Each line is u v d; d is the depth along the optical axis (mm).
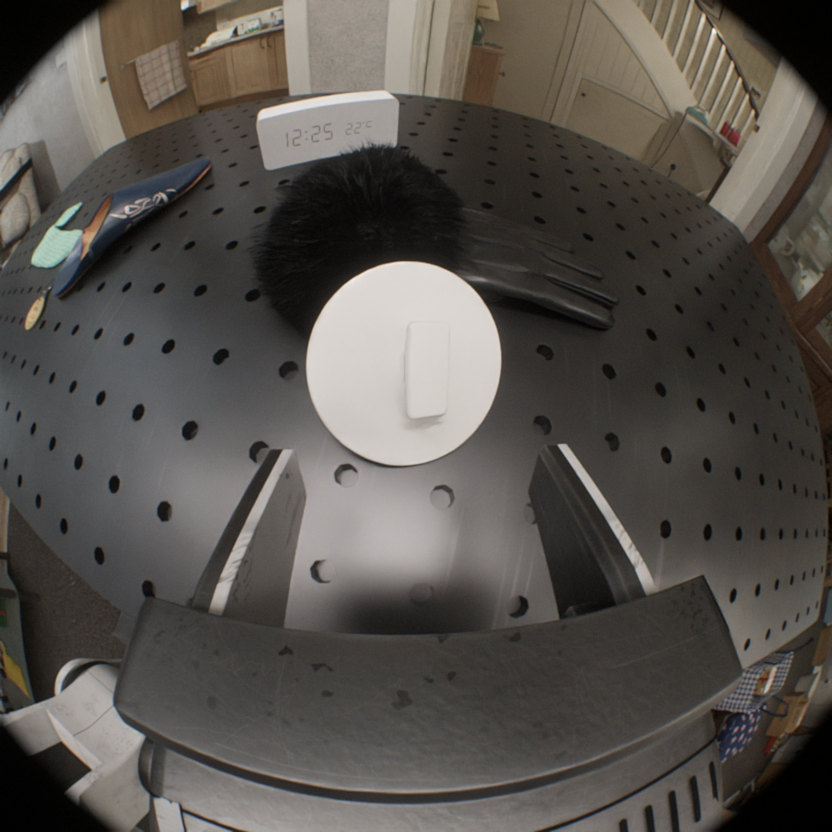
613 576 54
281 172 289
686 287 271
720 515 179
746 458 199
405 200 178
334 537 166
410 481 180
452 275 161
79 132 433
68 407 176
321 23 353
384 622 151
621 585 52
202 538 158
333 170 186
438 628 152
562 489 82
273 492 80
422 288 157
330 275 172
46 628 508
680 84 887
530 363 212
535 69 1339
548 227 273
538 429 209
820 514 179
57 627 534
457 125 364
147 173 317
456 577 162
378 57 458
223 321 210
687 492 186
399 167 205
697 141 1256
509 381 206
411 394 146
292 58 441
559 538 80
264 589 67
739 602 151
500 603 158
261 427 185
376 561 163
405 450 173
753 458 200
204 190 279
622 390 211
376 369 157
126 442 173
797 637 588
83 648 541
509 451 189
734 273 314
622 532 63
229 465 175
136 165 340
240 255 236
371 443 167
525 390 205
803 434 220
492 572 164
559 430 196
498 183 297
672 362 226
